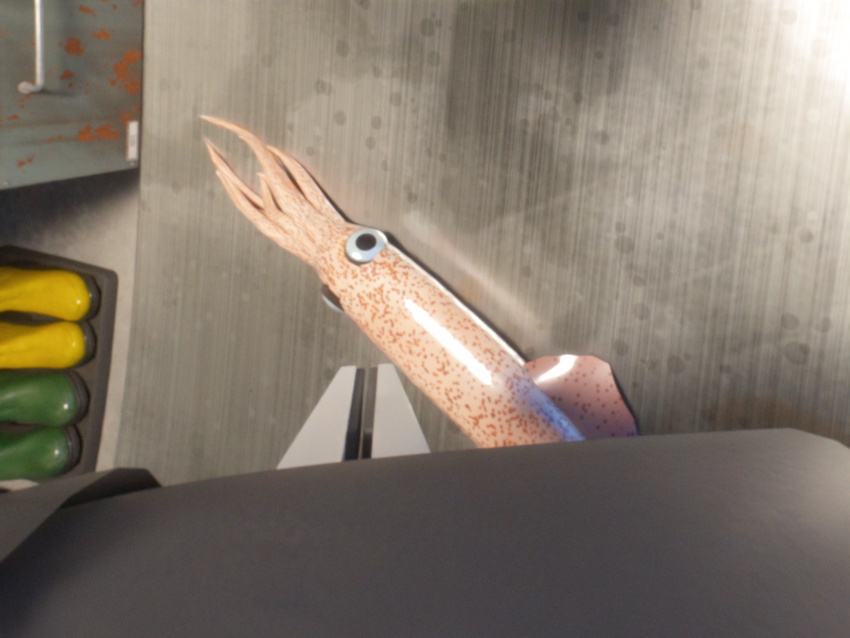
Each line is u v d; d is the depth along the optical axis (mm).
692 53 222
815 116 209
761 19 213
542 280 251
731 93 218
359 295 258
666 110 227
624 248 237
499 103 252
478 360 242
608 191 238
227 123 303
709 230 225
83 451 1724
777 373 220
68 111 1363
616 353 241
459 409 243
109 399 1734
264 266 305
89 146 1405
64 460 1730
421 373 249
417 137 268
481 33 253
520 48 247
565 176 244
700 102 222
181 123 319
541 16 243
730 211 221
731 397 226
